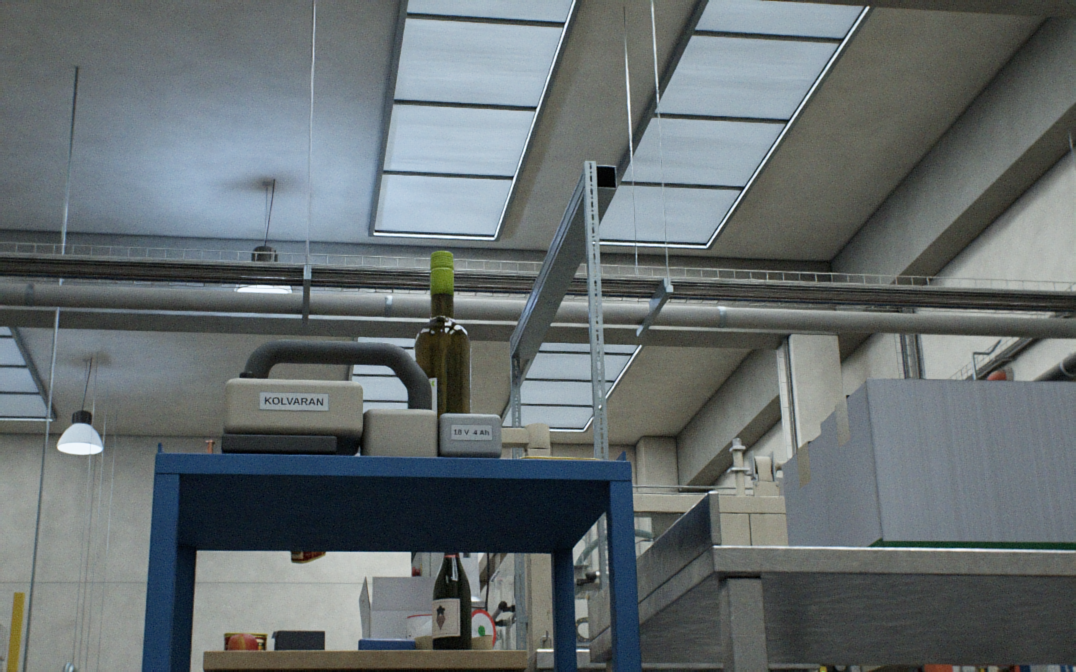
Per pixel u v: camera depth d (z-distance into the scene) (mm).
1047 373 10891
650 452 20454
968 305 9609
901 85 11598
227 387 1770
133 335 16423
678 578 1792
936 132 12341
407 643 3507
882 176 13089
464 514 1912
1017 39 11006
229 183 12953
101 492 19673
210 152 12406
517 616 6742
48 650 18934
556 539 2061
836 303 9520
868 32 10864
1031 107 10920
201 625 19295
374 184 13026
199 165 12623
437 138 12233
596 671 3438
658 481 20334
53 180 12838
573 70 11273
